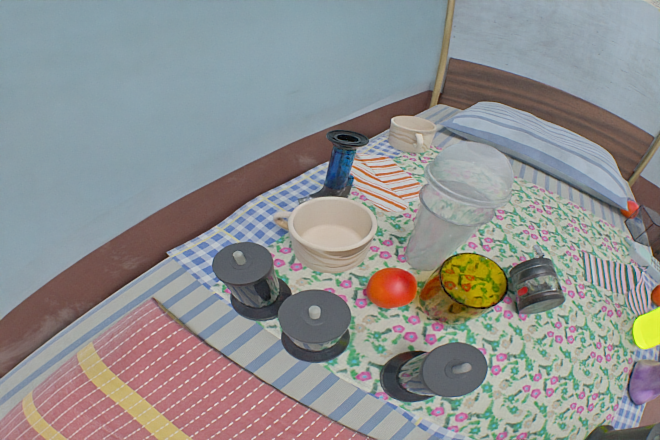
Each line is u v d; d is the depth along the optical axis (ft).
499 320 0.876
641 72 1.001
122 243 1.180
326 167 1.711
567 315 0.830
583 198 1.490
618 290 0.852
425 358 0.529
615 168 1.354
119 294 0.997
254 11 0.914
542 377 0.636
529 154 1.688
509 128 1.740
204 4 0.734
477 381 0.457
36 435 0.294
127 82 0.774
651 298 0.735
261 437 0.562
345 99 1.900
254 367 0.791
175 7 0.666
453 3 1.826
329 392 0.719
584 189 1.488
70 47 0.504
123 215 1.112
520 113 2.053
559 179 1.676
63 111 0.646
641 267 0.853
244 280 0.713
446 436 0.533
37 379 0.572
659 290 0.683
